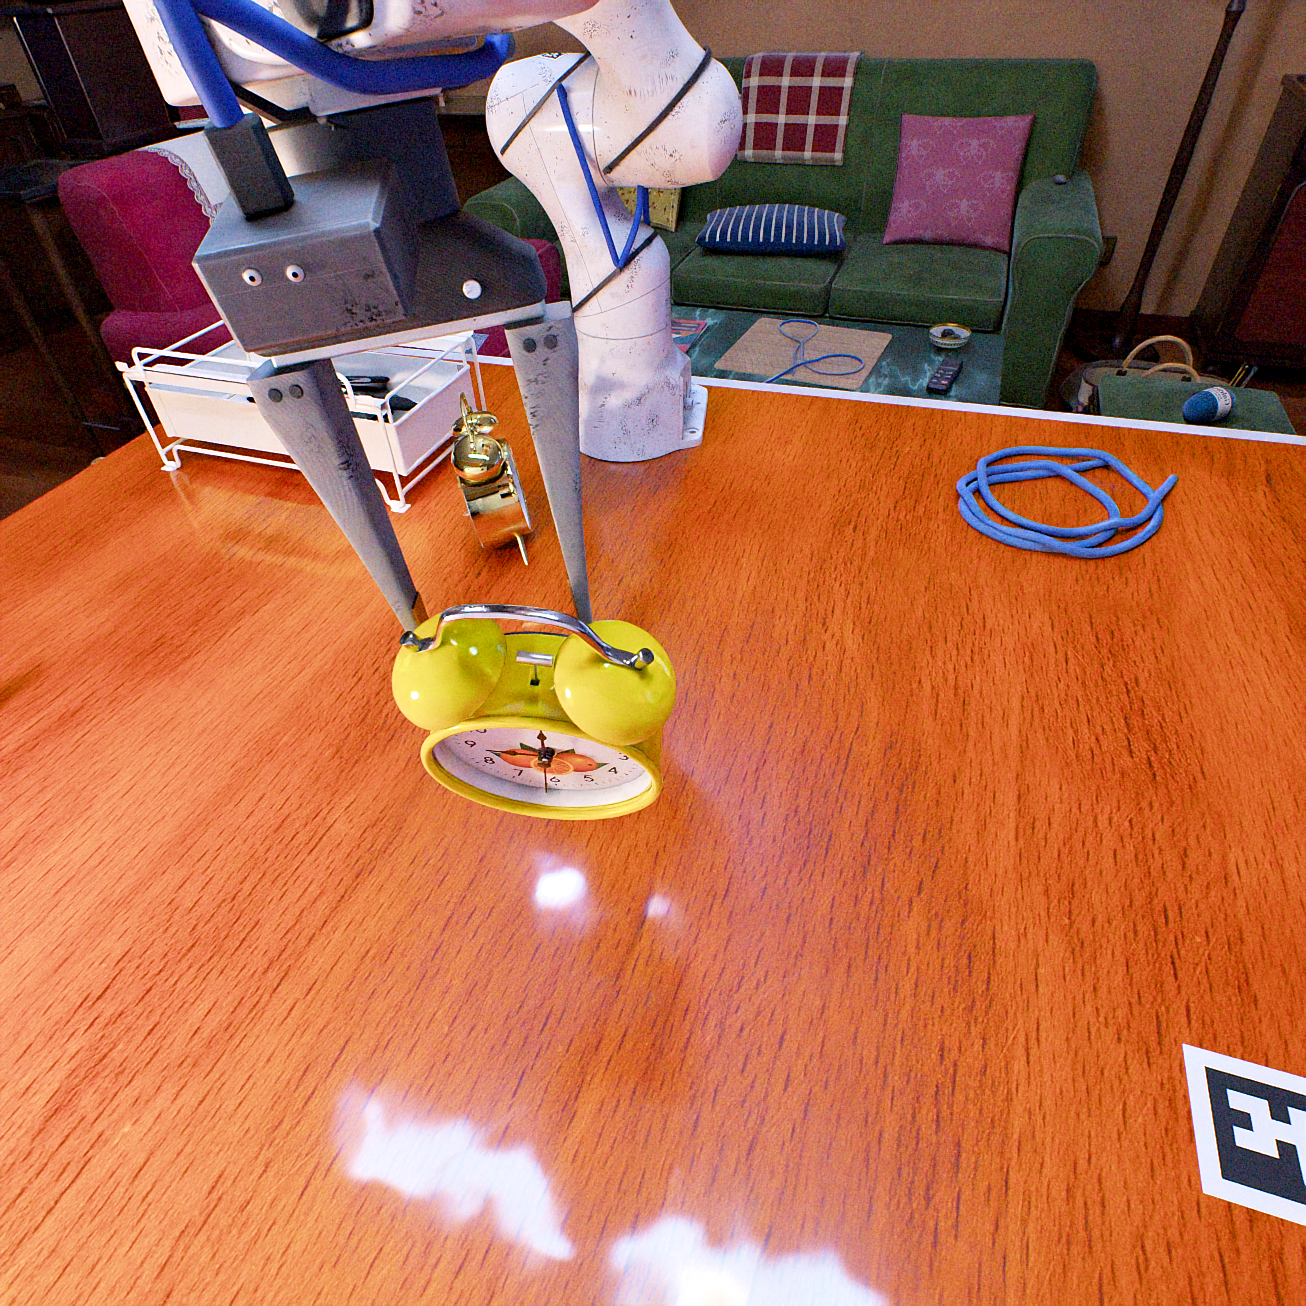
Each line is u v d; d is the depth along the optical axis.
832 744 0.634
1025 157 2.736
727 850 0.565
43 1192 0.423
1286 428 1.835
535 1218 0.408
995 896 0.532
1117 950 0.502
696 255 2.833
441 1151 0.432
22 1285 0.394
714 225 2.741
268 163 0.180
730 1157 0.425
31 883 0.564
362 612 0.777
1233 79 2.687
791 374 1.994
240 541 0.875
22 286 3.454
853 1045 0.465
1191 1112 0.434
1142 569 0.787
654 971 0.502
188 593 0.808
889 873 0.547
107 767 0.641
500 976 0.502
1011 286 2.541
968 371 1.979
